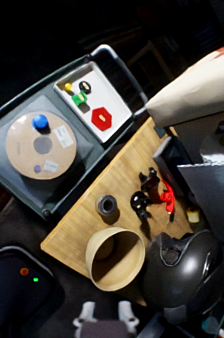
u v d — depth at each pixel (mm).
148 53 1673
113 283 374
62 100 527
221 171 341
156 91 1904
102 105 609
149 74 1659
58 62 1255
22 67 1097
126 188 505
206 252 382
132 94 1686
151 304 399
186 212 686
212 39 1672
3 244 939
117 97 630
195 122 513
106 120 612
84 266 422
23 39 1083
